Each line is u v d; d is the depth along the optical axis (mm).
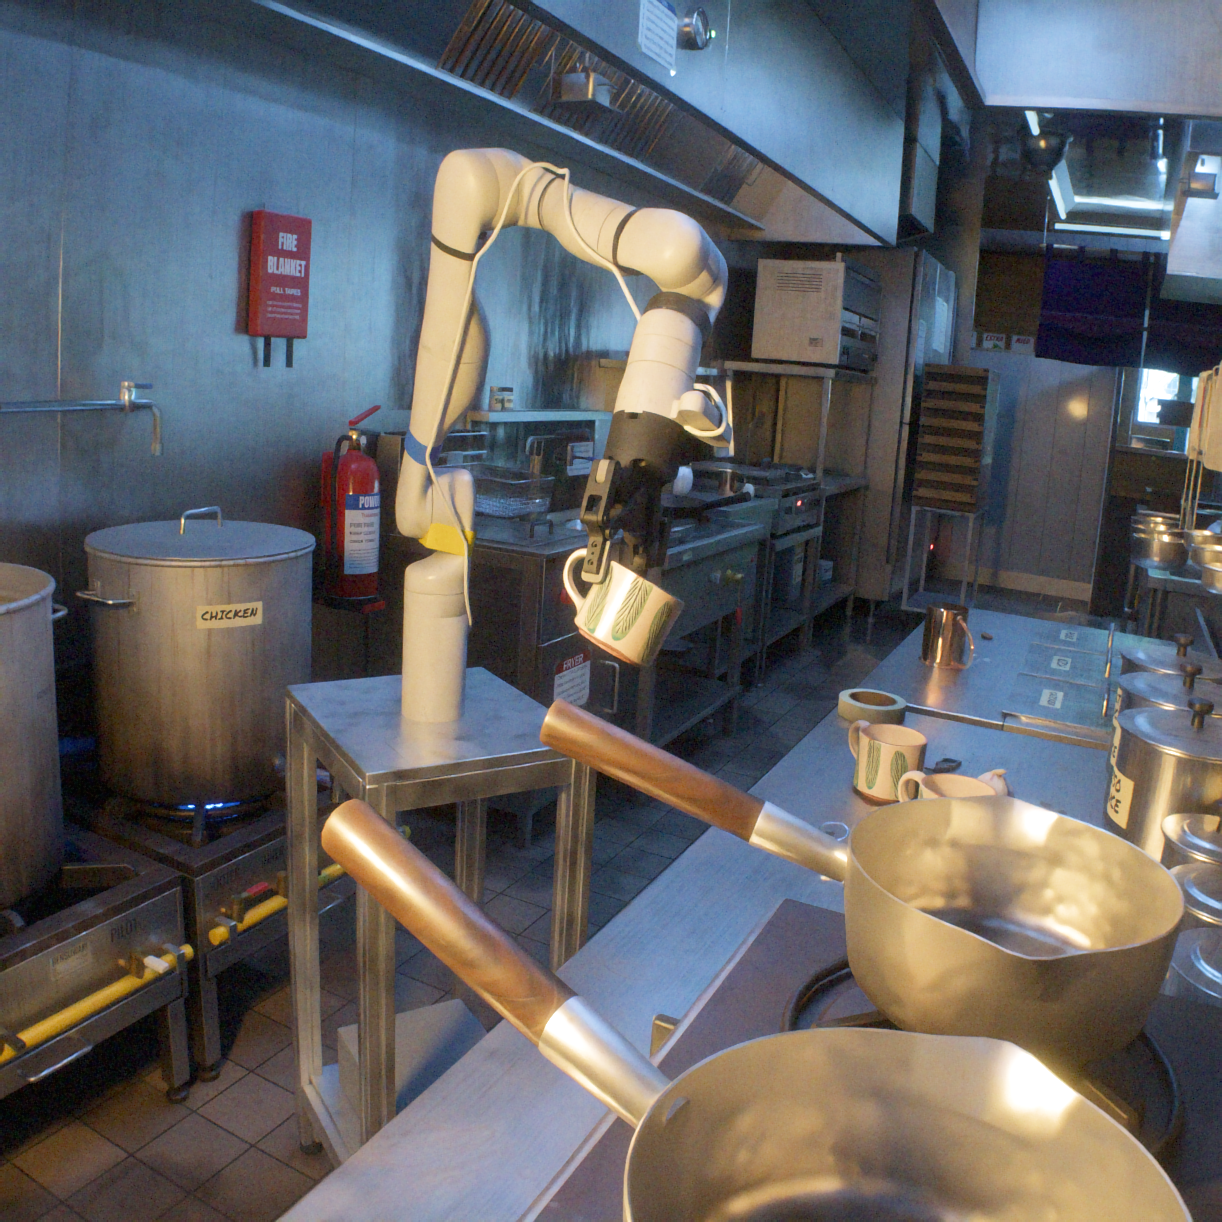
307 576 2092
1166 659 1341
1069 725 1613
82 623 2196
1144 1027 582
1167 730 1030
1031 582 7691
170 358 2311
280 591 1994
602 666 3195
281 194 2534
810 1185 393
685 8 2522
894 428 6012
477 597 2911
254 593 1943
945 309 6621
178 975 1765
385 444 2983
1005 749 1494
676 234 1017
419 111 2958
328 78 2606
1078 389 7344
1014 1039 471
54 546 2104
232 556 1902
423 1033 1682
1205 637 1969
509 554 2845
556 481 3973
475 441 3299
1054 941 604
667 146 3983
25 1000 1475
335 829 433
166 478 2355
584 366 4076
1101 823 1240
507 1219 590
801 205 5067
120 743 1942
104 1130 1705
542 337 3766
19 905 1577
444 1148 645
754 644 4636
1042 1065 370
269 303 2508
